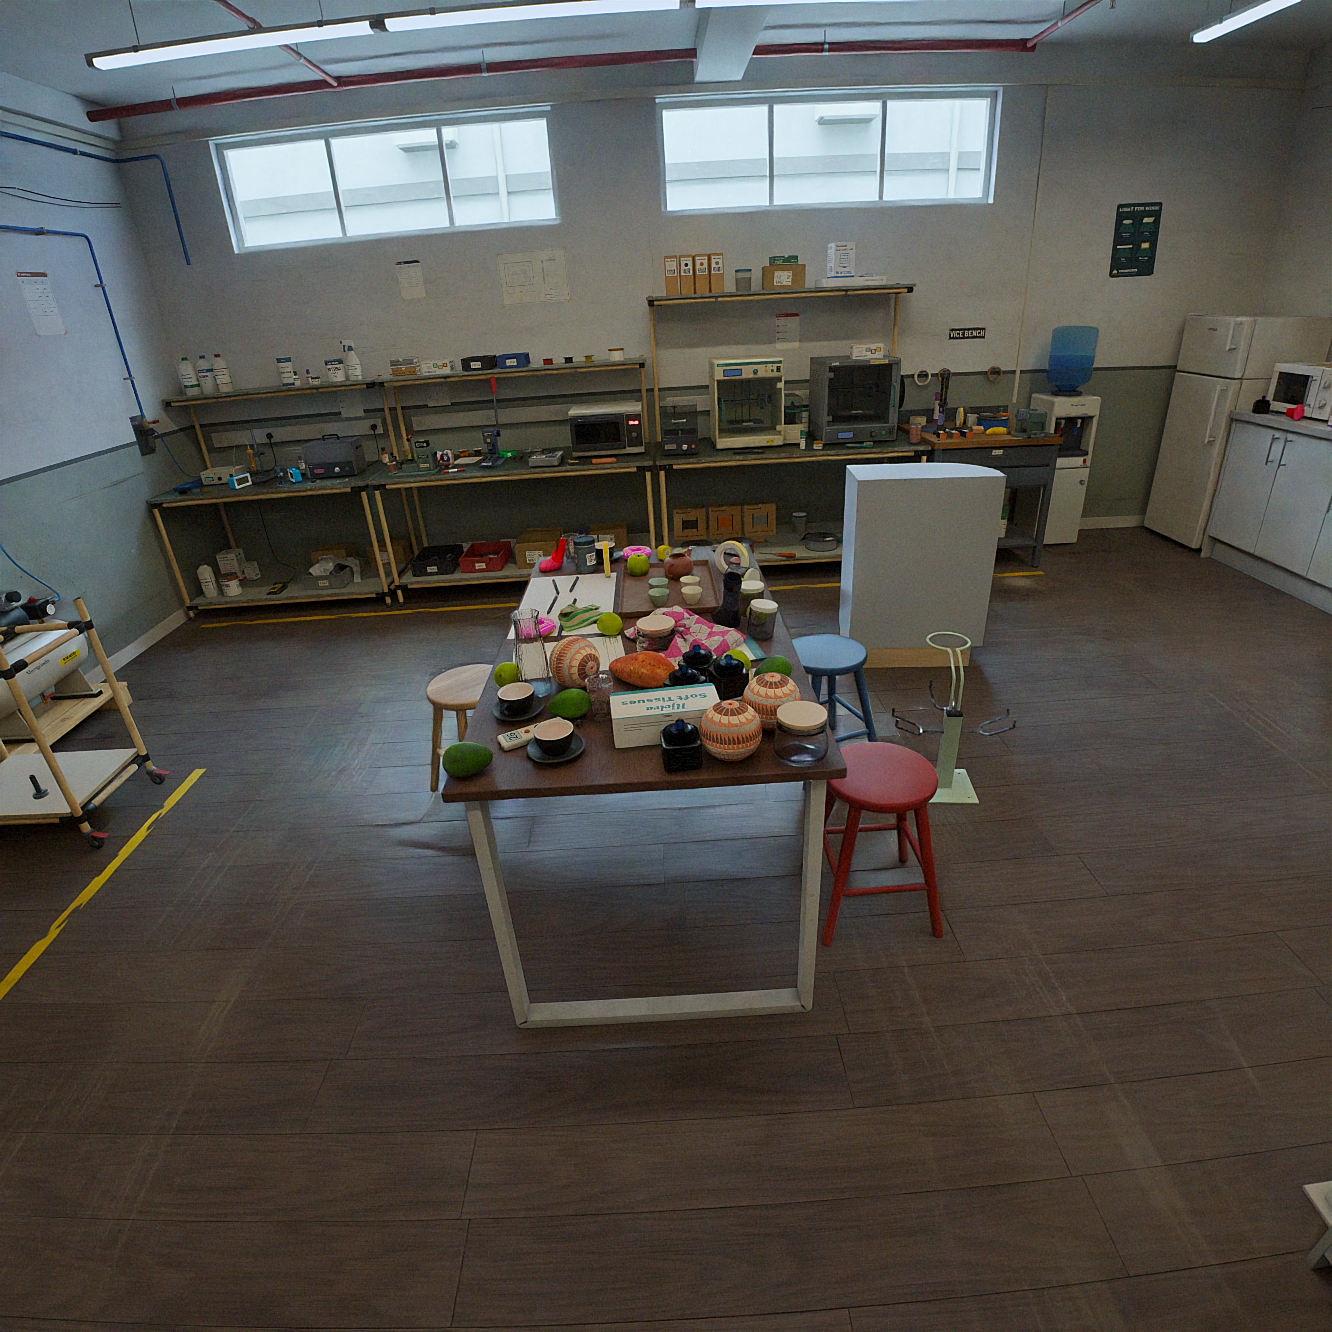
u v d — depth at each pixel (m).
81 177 3.688
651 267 4.335
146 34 2.948
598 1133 1.521
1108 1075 1.553
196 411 4.623
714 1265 1.283
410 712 3.249
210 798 2.723
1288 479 3.762
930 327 4.518
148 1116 1.581
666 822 2.457
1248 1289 1.164
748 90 3.912
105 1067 1.696
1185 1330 1.124
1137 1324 1.141
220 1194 1.425
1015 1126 1.472
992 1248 1.272
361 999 1.864
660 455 4.263
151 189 4.048
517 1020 1.752
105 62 2.631
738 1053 1.674
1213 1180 1.334
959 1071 1.594
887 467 3.183
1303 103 3.944
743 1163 1.447
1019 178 4.149
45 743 2.285
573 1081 1.633
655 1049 1.696
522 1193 1.416
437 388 4.611
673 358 4.572
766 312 4.463
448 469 4.281
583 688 1.773
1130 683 3.106
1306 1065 1.521
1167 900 1.994
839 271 4.146
